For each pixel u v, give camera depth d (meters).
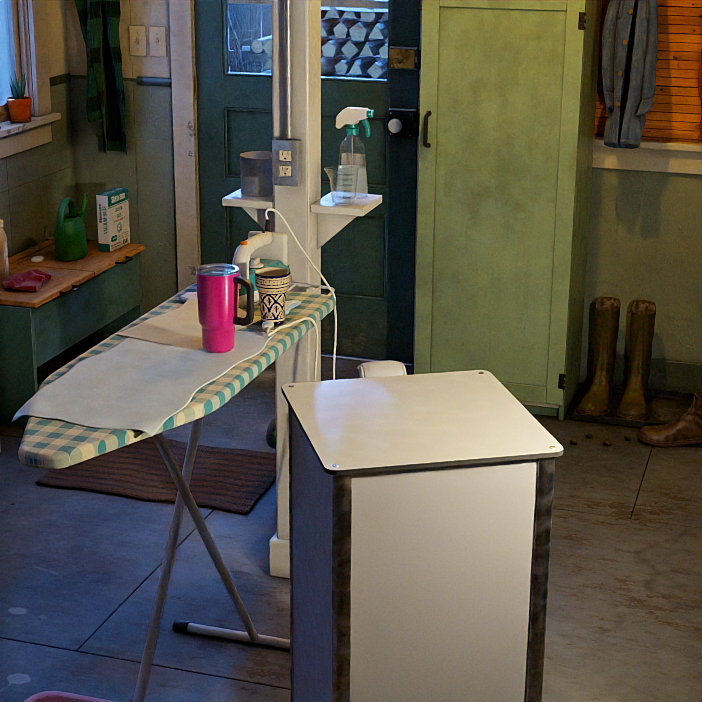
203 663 3.511
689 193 5.143
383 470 2.460
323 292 5.702
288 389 2.823
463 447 2.542
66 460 2.495
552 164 4.820
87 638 3.623
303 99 3.524
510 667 2.663
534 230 4.907
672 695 3.389
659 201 5.184
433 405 2.744
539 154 4.823
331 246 5.642
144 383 2.834
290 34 3.469
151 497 4.424
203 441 4.889
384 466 2.458
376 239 5.576
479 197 4.931
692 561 4.056
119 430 2.595
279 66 3.517
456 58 4.811
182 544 4.135
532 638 2.648
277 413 3.808
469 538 2.558
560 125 4.773
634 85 4.851
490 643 2.636
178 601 3.810
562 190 4.830
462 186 4.937
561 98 4.745
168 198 5.772
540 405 5.107
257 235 3.410
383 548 2.524
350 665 2.583
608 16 4.853
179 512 3.188
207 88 5.582
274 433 4.235
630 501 4.444
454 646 2.621
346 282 5.669
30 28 5.406
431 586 2.570
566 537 4.197
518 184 4.876
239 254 3.313
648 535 4.214
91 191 5.868
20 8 5.373
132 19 5.588
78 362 2.948
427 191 4.974
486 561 2.580
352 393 2.804
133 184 5.801
